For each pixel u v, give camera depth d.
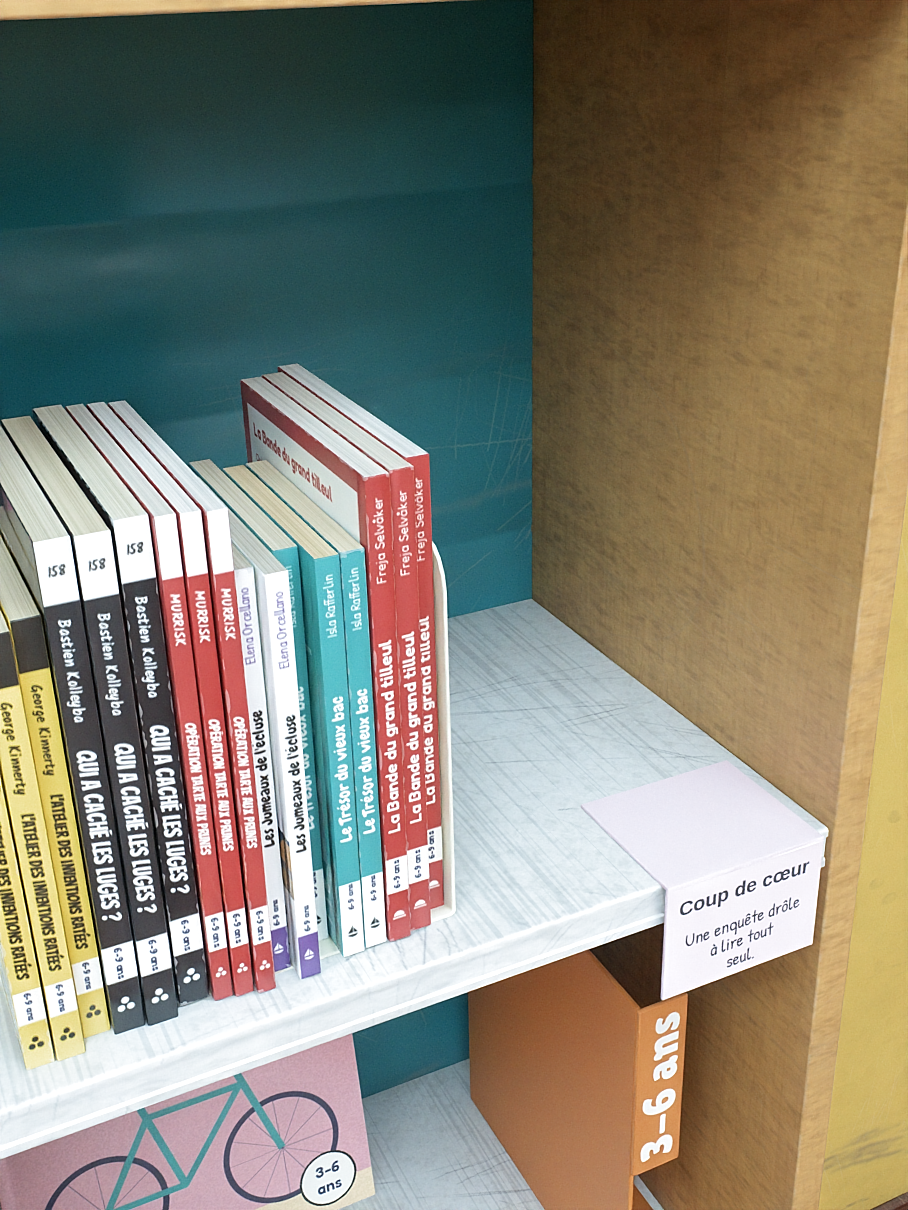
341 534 0.506
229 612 0.473
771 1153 0.748
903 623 1.058
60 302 0.674
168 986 0.528
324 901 0.565
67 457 0.509
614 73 0.668
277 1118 0.855
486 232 0.760
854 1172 1.324
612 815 0.648
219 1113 0.837
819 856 0.633
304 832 0.524
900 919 1.202
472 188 0.747
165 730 0.489
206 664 0.480
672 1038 0.721
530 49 0.730
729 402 0.639
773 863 0.621
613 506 0.755
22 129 0.638
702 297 0.641
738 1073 0.762
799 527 0.612
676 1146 0.758
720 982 0.759
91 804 0.485
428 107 0.718
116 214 0.670
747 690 0.675
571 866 0.616
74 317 0.680
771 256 0.591
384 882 0.559
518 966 0.583
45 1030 0.509
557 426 0.794
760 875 0.620
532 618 0.844
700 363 0.654
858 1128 1.298
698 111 0.616
